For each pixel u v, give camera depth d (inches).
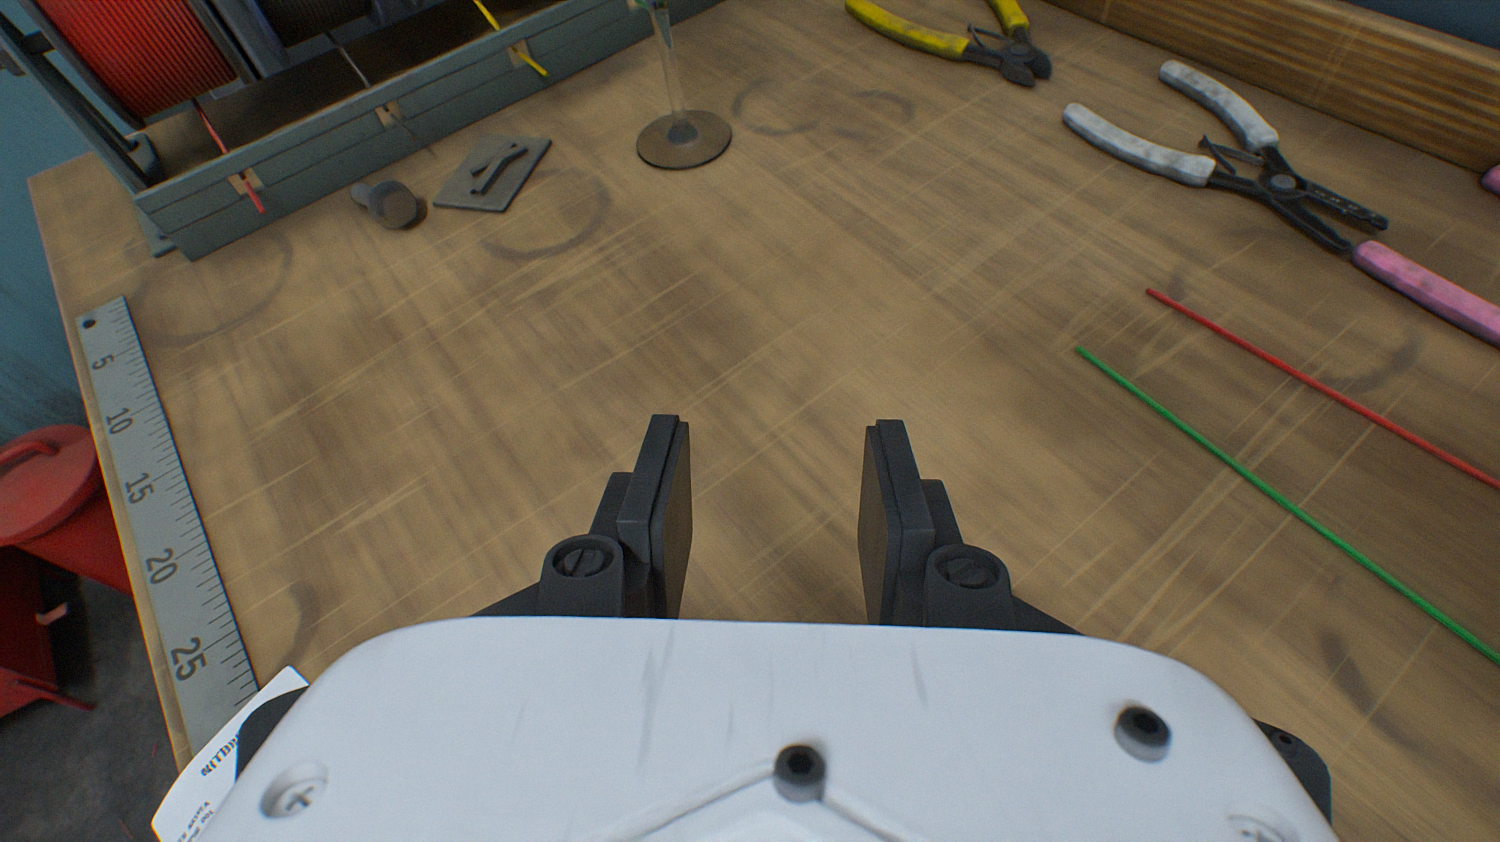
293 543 12.36
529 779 2.53
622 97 19.21
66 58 14.86
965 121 17.16
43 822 41.38
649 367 13.79
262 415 14.09
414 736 2.71
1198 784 2.54
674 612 5.43
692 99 18.82
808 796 2.42
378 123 17.74
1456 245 13.53
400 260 16.33
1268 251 13.91
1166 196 15.05
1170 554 10.72
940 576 4.36
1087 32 18.83
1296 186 14.30
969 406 12.57
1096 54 18.22
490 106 19.21
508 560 11.77
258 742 3.68
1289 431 11.67
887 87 18.27
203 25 16.06
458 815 2.42
